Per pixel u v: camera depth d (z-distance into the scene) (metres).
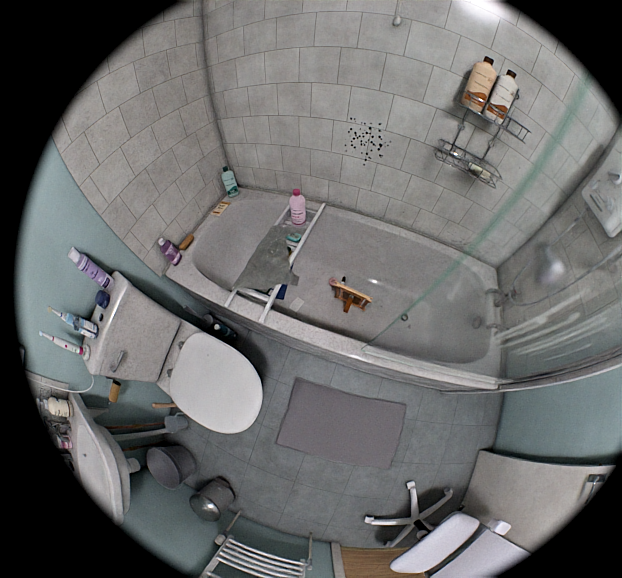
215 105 0.544
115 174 0.291
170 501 0.337
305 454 0.869
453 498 0.696
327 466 0.843
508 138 0.389
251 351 1.123
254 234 1.189
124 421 0.423
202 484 0.621
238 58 0.341
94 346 0.276
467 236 0.850
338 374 1.121
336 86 0.456
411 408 1.048
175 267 0.734
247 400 0.617
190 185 0.693
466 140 0.482
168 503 0.311
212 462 0.732
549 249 0.100
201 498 0.429
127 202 0.396
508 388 0.566
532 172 0.073
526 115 0.278
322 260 1.286
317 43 0.305
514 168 0.467
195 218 0.819
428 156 0.603
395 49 0.286
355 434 0.950
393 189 0.794
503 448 0.783
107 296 0.349
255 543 0.352
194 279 0.719
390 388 1.104
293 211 0.839
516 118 0.311
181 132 0.483
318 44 0.309
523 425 0.739
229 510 0.557
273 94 0.508
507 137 0.389
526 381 0.471
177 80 0.284
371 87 0.435
